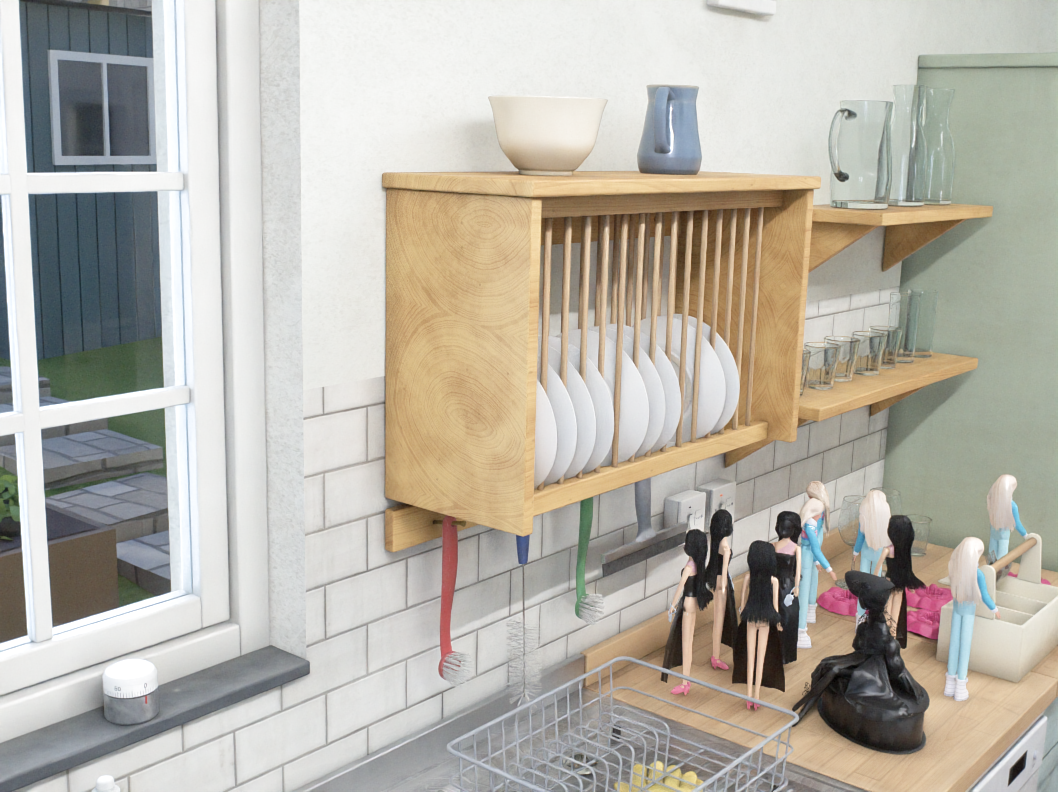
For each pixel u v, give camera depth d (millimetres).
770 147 2395
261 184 1569
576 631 2134
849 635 2405
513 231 1506
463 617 1894
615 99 1992
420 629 1822
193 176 1508
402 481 1692
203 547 1604
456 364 1597
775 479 2619
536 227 1495
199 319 1546
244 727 1589
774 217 2057
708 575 2198
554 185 1496
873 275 2842
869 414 2941
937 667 2266
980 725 2040
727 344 1989
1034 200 2738
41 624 1450
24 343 1382
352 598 1704
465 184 1533
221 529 1622
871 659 1991
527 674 1920
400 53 1621
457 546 1769
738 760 1658
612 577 2195
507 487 1572
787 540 2191
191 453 1582
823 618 2489
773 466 2603
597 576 2158
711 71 2196
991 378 2855
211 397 1578
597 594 2166
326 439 1624
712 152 2238
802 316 2060
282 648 1685
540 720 2023
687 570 2062
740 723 2029
